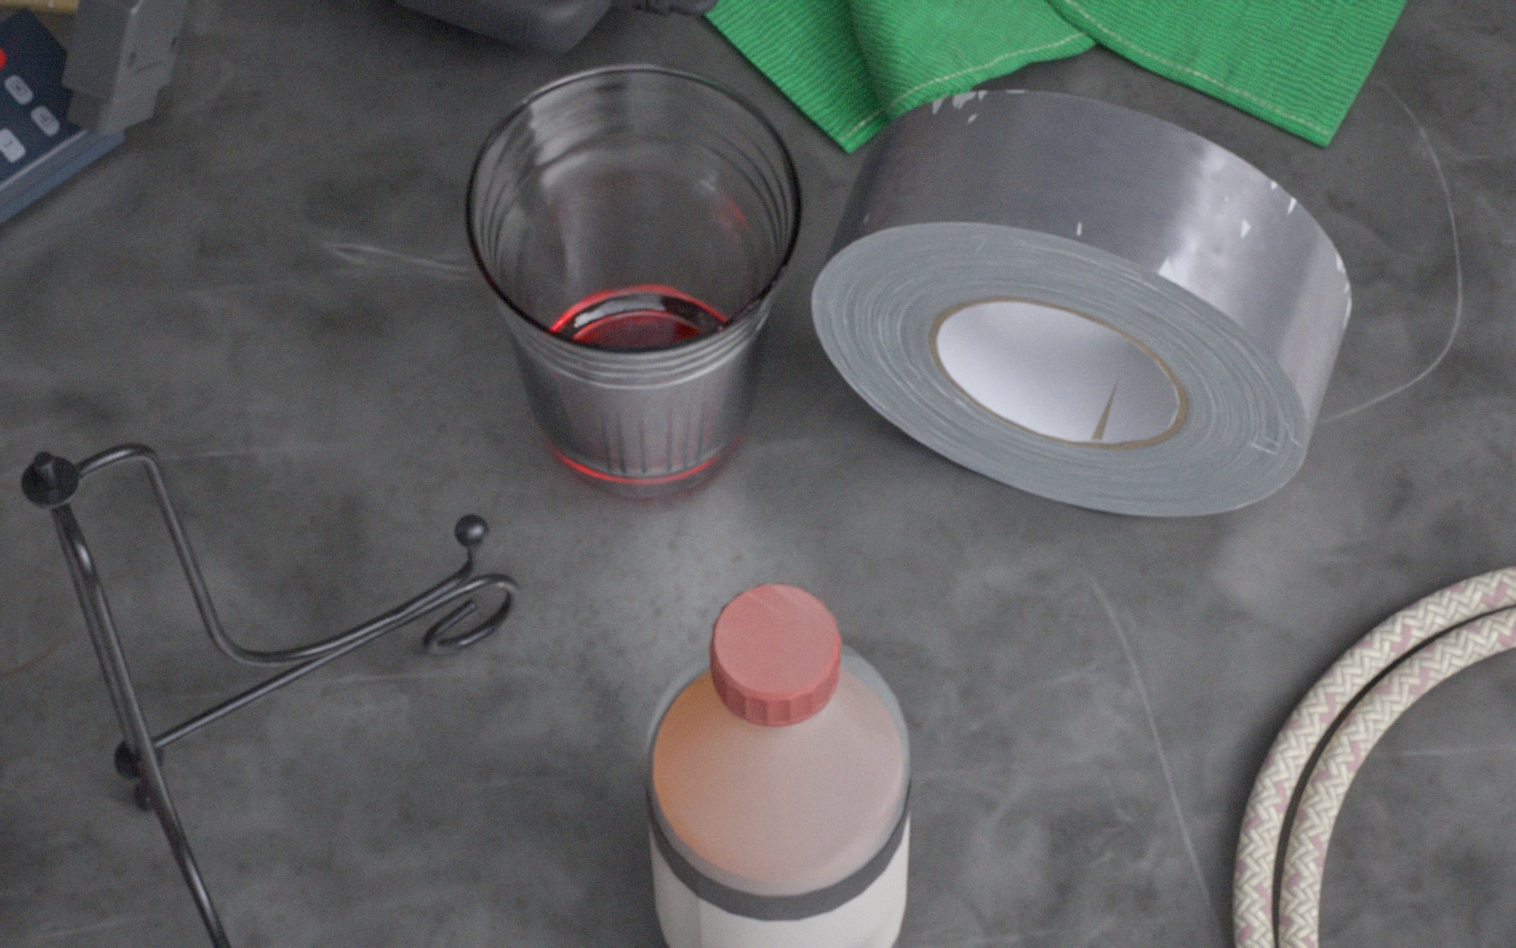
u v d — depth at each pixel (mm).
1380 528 1240
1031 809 1197
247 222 1288
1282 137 1305
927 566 1233
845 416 1257
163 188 1294
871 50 1299
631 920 1180
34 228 1287
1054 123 1133
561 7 1270
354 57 1317
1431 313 1275
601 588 1229
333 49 1318
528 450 1251
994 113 1142
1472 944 1178
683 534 1238
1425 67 1317
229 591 1228
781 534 1238
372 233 1286
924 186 1140
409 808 1196
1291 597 1229
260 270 1280
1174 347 1144
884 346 1198
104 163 1298
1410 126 1307
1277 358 1132
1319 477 1248
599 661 1218
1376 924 1181
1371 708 1200
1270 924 1172
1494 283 1280
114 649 1044
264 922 1179
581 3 1275
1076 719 1210
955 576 1232
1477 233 1289
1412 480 1248
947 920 1181
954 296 1160
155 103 1308
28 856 1188
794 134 1304
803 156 1300
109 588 1228
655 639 1222
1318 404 1166
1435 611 1215
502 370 1264
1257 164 1300
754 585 1230
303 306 1274
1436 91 1313
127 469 1247
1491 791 1200
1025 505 1243
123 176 1296
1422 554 1236
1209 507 1216
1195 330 1132
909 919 1181
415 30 1322
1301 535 1239
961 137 1143
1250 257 1129
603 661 1218
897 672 1217
